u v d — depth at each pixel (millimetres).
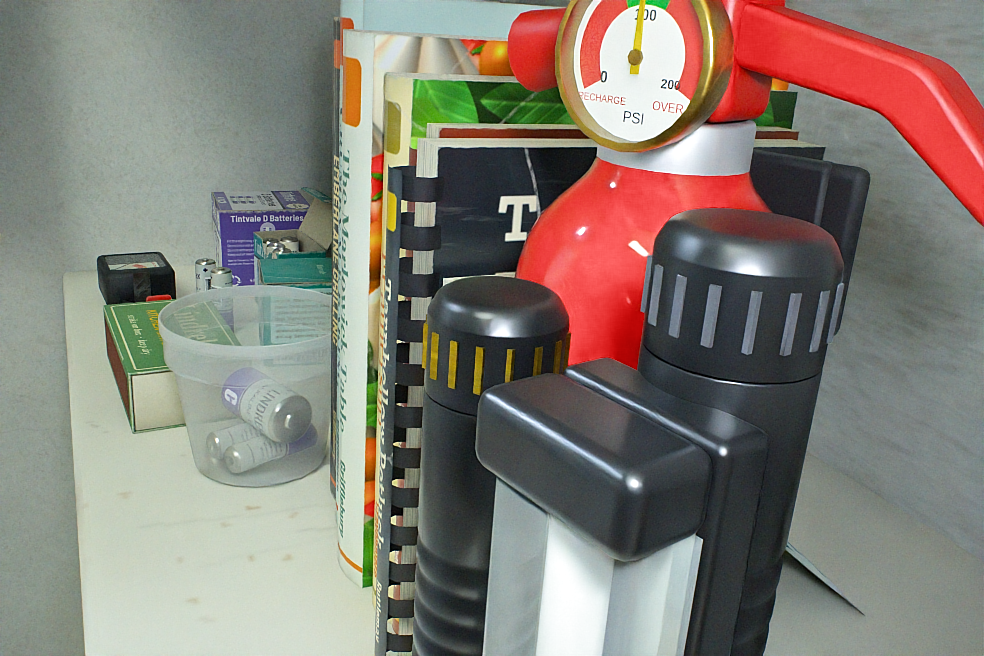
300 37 770
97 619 347
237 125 773
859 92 158
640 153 181
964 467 433
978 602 396
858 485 491
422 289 264
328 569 387
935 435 446
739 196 183
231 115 768
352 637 347
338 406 399
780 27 165
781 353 111
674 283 114
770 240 109
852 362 490
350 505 369
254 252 698
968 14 411
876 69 155
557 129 294
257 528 413
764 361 111
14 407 772
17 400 771
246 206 718
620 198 182
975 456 427
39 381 774
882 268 467
